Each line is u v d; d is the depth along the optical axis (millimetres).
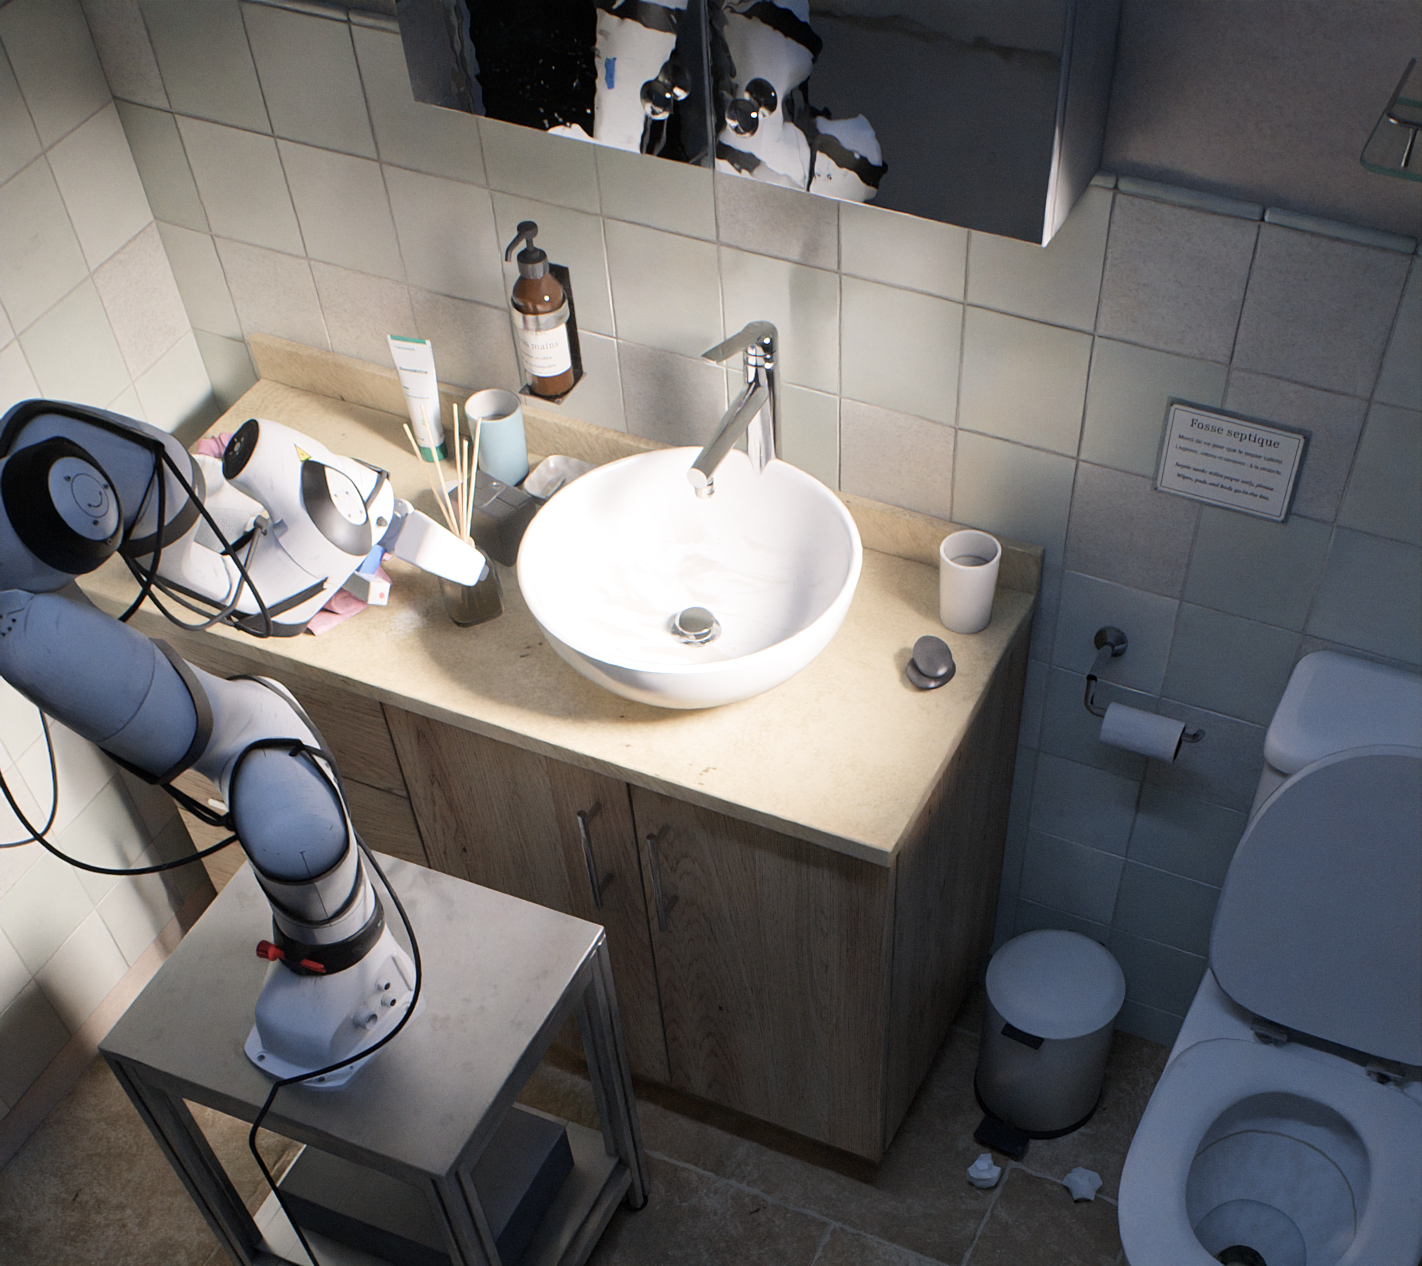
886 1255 2508
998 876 2519
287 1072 1915
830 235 1837
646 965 2293
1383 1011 2062
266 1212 2389
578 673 2020
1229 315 1722
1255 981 2113
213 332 2340
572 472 2209
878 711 1978
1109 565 2023
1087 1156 2594
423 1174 1865
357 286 2168
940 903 2212
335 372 2276
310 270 2182
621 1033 2212
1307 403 1761
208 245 2219
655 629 2024
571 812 2088
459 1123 1886
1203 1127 2099
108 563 2140
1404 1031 2071
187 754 1562
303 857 1635
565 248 1992
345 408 2304
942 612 2038
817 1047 2275
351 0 1868
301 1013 1874
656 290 1985
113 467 1516
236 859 2539
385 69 1905
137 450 1535
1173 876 2391
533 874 2233
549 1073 2693
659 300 1995
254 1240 2351
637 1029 2439
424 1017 1965
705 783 1921
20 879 2416
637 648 2003
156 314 2280
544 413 2193
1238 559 1942
